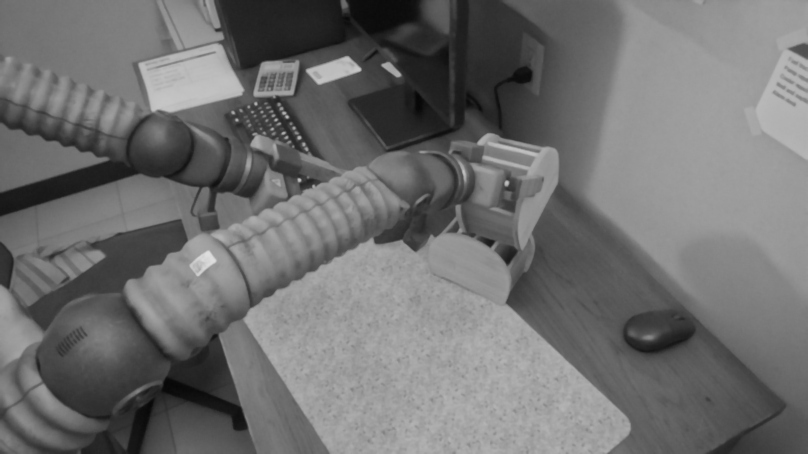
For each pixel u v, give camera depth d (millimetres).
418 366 912
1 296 849
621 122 1065
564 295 1000
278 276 500
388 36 1254
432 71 1113
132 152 643
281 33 1540
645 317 919
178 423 1670
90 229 2236
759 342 949
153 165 648
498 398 869
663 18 900
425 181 603
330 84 1493
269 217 515
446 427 841
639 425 836
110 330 433
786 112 771
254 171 710
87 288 1424
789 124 773
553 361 908
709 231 964
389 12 1204
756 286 915
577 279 1023
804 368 886
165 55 1632
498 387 881
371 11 1294
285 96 1457
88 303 448
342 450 824
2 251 1436
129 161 668
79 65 2093
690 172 957
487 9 1341
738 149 859
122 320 442
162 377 465
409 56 1188
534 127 1332
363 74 1519
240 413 1630
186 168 684
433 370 906
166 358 464
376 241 1082
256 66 1570
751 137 832
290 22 1532
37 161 2242
